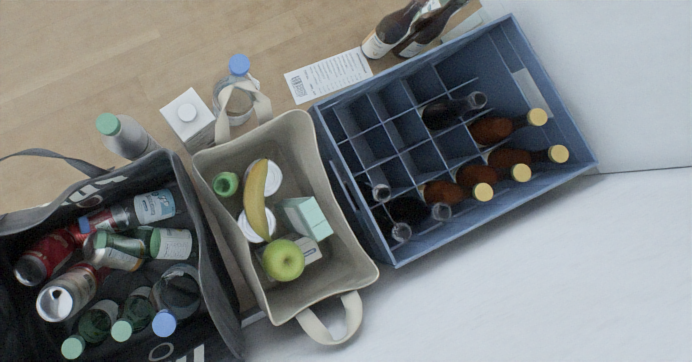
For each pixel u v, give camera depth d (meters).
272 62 0.906
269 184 0.760
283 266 0.661
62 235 0.735
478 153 0.784
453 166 0.777
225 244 0.847
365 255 0.601
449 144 0.858
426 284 0.583
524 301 0.430
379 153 0.849
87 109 0.874
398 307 0.553
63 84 0.880
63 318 0.593
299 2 0.928
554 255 0.495
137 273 0.831
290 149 0.787
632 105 0.589
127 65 0.891
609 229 0.494
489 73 0.770
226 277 0.752
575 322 0.362
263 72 0.902
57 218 0.757
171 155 0.480
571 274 0.438
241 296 0.834
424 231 0.711
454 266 0.599
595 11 0.580
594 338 0.333
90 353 0.806
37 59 0.885
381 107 0.895
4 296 0.617
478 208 0.692
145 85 0.887
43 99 0.873
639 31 0.540
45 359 0.682
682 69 0.514
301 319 0.573
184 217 0.850
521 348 0.362
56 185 0.849
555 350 0.340
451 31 0.879
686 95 0.522
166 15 0.911
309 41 0.916
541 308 0.405
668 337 0.300
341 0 0.933
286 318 0.587
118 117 0.555
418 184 0.767
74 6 0.905
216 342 0.641
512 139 0.788
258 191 0.717
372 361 0.453
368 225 0.640
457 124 0.801
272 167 0.764
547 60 0.684
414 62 0.679
